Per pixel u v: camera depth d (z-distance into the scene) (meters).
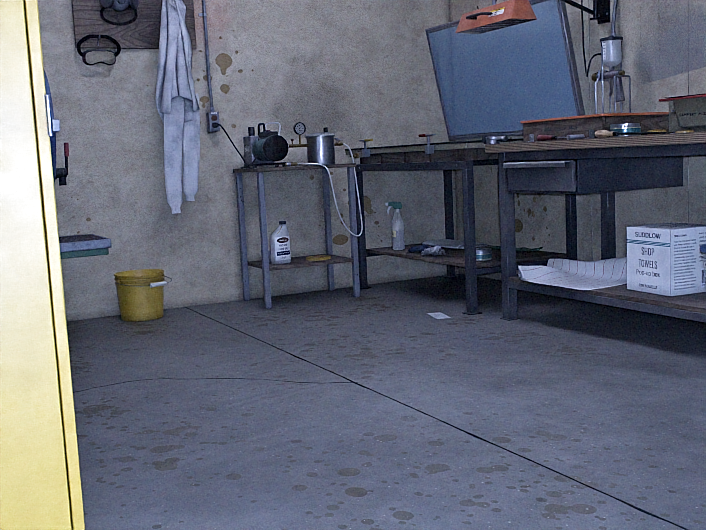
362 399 2.836
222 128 4.725
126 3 4.502
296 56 5.030
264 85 4.959
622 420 2.489
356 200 5.165
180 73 4.549
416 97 5.410
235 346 3.753
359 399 2.838
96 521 1.957
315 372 3.226
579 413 2.574
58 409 1.356
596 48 4.368
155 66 4.674
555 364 3.170
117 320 4.541
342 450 2.351
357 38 5.194
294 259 4.976
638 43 4.122
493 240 5.292
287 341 3.803
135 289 4.443
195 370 3.350
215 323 4.318
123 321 4.502
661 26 3.991
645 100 4.119
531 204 4.939
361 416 2.651
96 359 3.630
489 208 5.296
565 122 3.696
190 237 4.843
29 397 1.335
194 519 1.941
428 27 5.405
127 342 3.953
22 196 1.305
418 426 2.526
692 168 3.914
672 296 3.292
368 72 5.246
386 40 5.282
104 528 1.916
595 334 3.640
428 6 5.392
